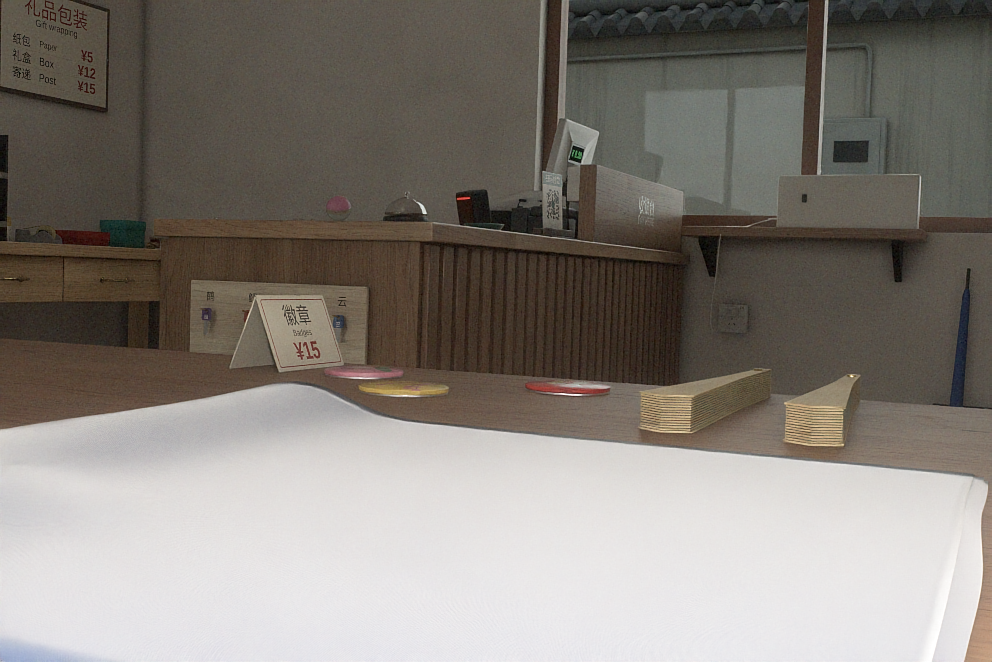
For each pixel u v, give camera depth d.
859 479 0.440
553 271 2.628
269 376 0.811
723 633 0.240
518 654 0.222
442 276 2.123
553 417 0.627
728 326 3.599
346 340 2.111
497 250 2.344
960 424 0.659
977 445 0.570
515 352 2.453
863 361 3.466
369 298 2.105
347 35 4.182
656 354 3.434
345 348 2.113
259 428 0.498
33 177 4.083
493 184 3.957
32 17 4.022
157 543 0.302
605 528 0.339
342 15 4.189
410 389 0.707
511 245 2.361
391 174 4.122
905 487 0.426
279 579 0.271
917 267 3.396
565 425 0.594
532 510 0.362
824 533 0.342
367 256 2.104
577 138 3.498
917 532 0.348
